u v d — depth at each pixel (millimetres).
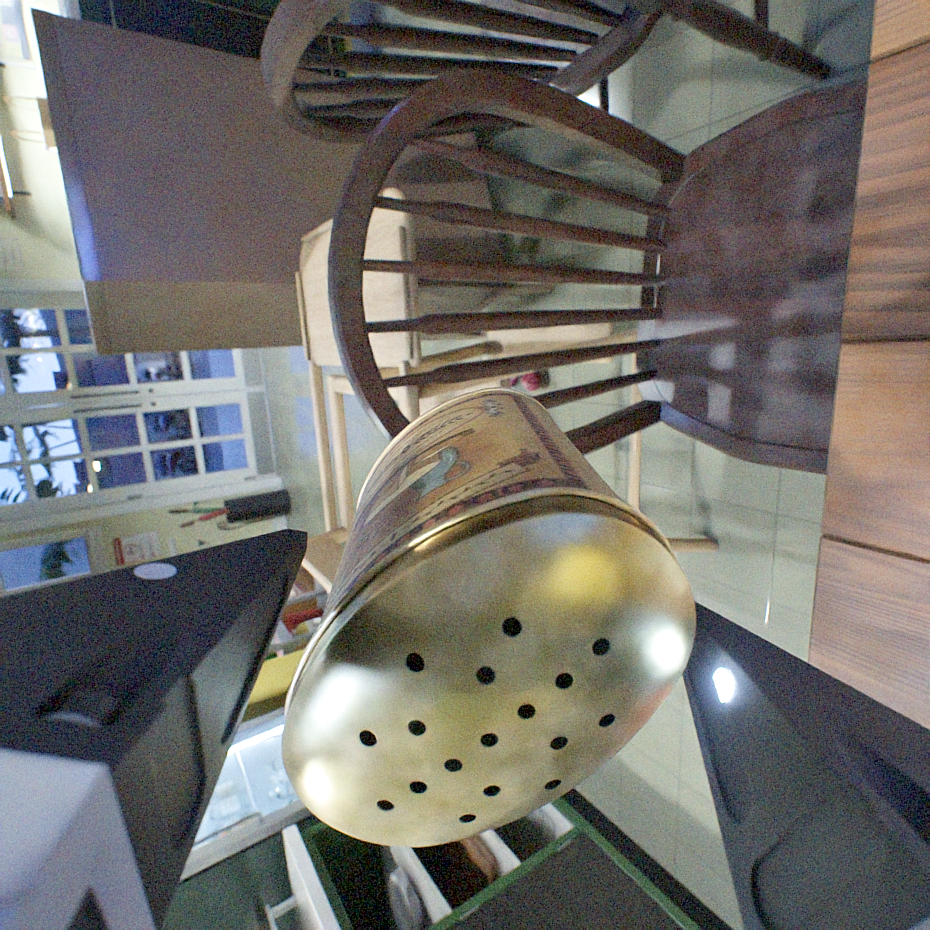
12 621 64
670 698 1476
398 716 91
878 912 58
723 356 727
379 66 729
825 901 66
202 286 1111
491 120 992
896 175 311
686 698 1431
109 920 52
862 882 61
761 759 81
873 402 338
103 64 1066
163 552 4250
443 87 583
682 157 729
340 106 833
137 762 52
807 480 1092
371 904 1875
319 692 95
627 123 683
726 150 683
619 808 1719
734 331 709
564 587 87
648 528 100
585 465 125
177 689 60
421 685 89
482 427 149
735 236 688
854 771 68
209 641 68
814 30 962
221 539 4473
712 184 702
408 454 162
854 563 361
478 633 87
